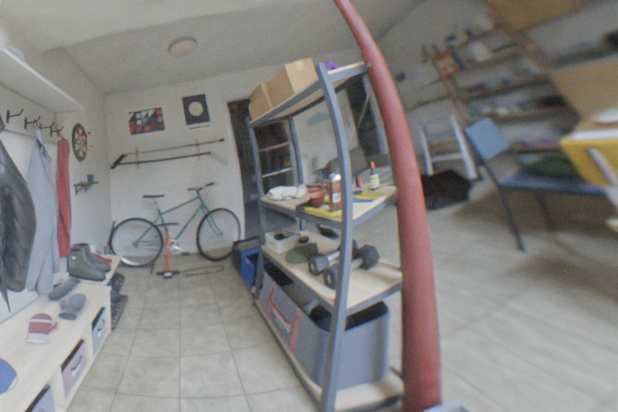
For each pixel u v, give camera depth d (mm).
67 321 570
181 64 2348
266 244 798
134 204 2443
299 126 1943
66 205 1138
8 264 606
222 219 1954
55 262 827
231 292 872
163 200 2337
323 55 2034
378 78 251
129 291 1301
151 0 1059
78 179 1730
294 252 519
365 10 953
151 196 2113
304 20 1425
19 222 654
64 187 1191
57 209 1293
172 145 2581
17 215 661
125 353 511
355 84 2215
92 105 2514
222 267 1331
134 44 1948
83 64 2281
